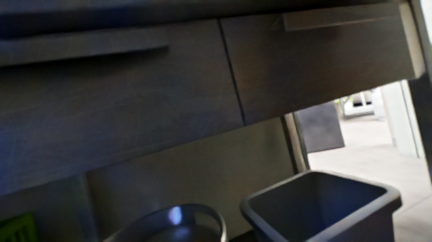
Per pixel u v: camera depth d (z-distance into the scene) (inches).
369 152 63.20
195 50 9.61
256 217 18.34
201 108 9.52
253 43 10.60
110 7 7.49
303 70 11.48
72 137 7.87
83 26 8.16
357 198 20.87
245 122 10.29
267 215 23.01
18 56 6.44
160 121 8.91
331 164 61.37
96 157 8.07
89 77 8.18
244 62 10.36
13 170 7.25
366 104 181.80
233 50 10.22
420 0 15.23
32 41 6.57
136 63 8.76
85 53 7.02
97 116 8.18
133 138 8.53
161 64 9.08
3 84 7.32
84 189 25.03
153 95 8.89
